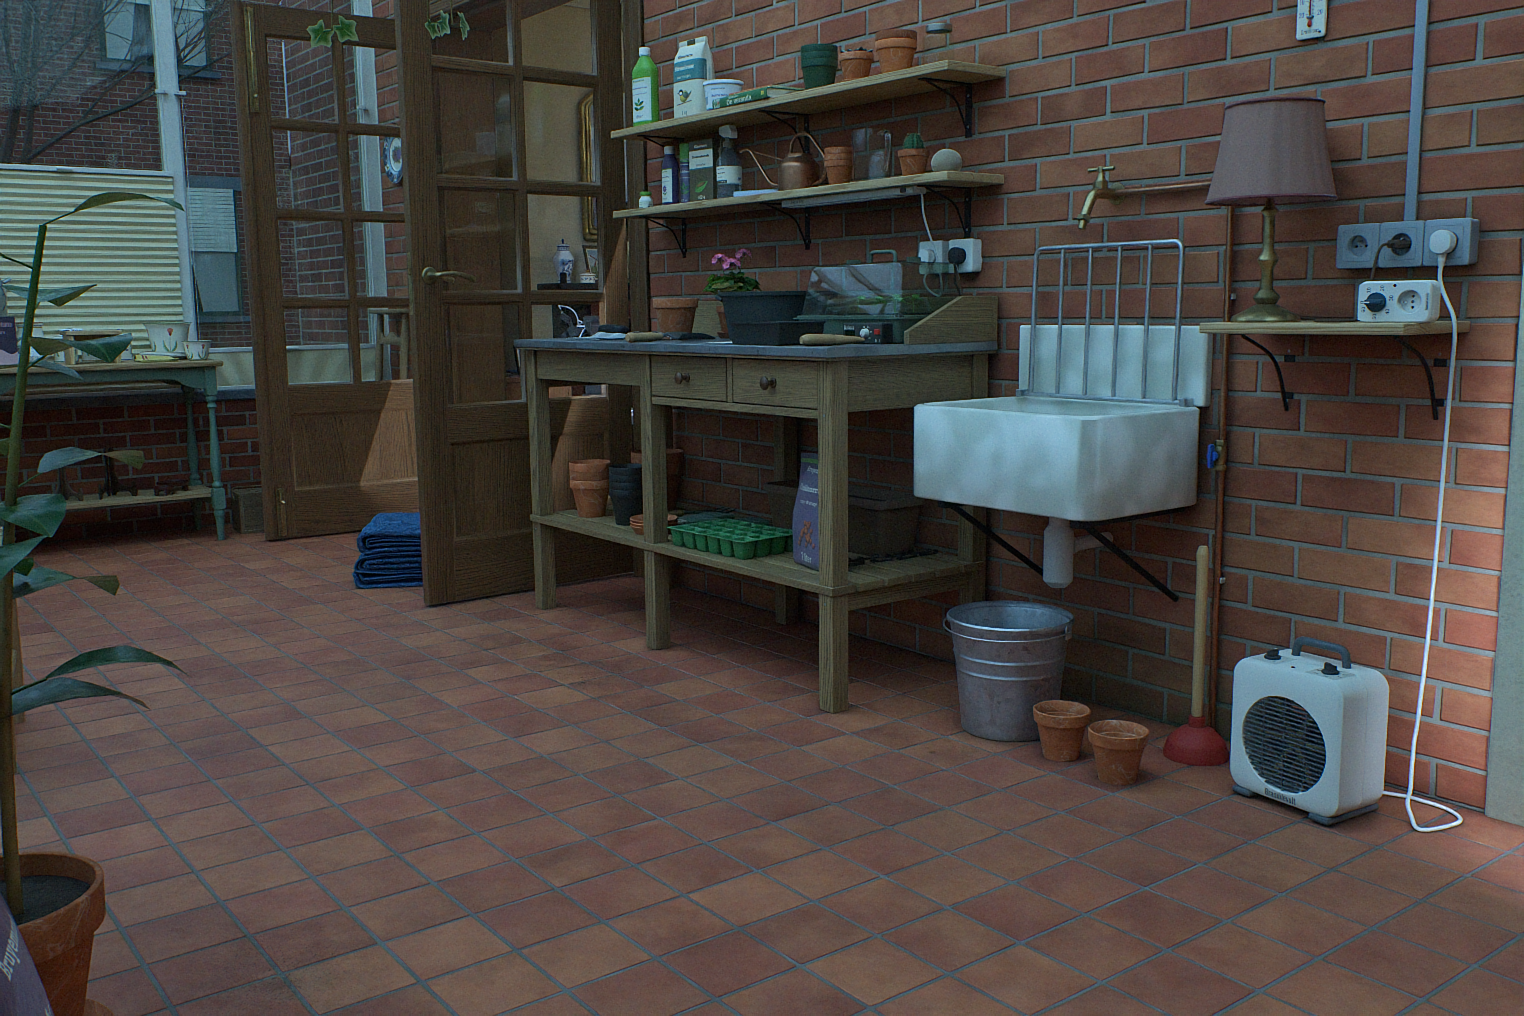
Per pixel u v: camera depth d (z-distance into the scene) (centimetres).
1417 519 250.8
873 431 369.5
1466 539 243.7
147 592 456.1
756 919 207.2
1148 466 272.6
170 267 576.3
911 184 321.3
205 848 237.5
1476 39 234.0
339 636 390.9
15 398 155.0
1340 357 259.7
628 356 368.3
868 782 265.9
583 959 195.2
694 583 447.8
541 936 202.6
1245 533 279.9
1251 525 278.8
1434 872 220.9
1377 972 188.4
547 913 210.2
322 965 194.5
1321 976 187.5
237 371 596.8
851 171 354.8
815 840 237.5
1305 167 243.0
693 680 340.1
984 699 289.1
